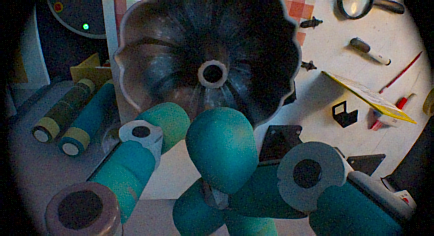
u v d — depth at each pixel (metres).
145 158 0.053
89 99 0.951
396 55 0.399
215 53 0.267
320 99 0.439
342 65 0.396
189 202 0.059
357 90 0.330
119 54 0.237
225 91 0.381
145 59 0.308
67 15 0.764
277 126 0.456
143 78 0.315
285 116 0.453
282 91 0.306
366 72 0.415
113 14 0.283
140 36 0.268
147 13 0.258
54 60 1.071
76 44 1.048
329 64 0.390
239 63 0.354
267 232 0.053
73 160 0.656
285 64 0.297
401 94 0.473
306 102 0.438
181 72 0.348
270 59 0.332
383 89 0.444
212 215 0.055
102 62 1.137
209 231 0.058
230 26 0.314
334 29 0.348
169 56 0.327
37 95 0.918
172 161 0.483
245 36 0.326
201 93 0.379
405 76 0.439
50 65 1.082
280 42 0.291
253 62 0.351
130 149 0.051
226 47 0.313
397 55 0.399
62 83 1.117
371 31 0.358
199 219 0.056
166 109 0.070
